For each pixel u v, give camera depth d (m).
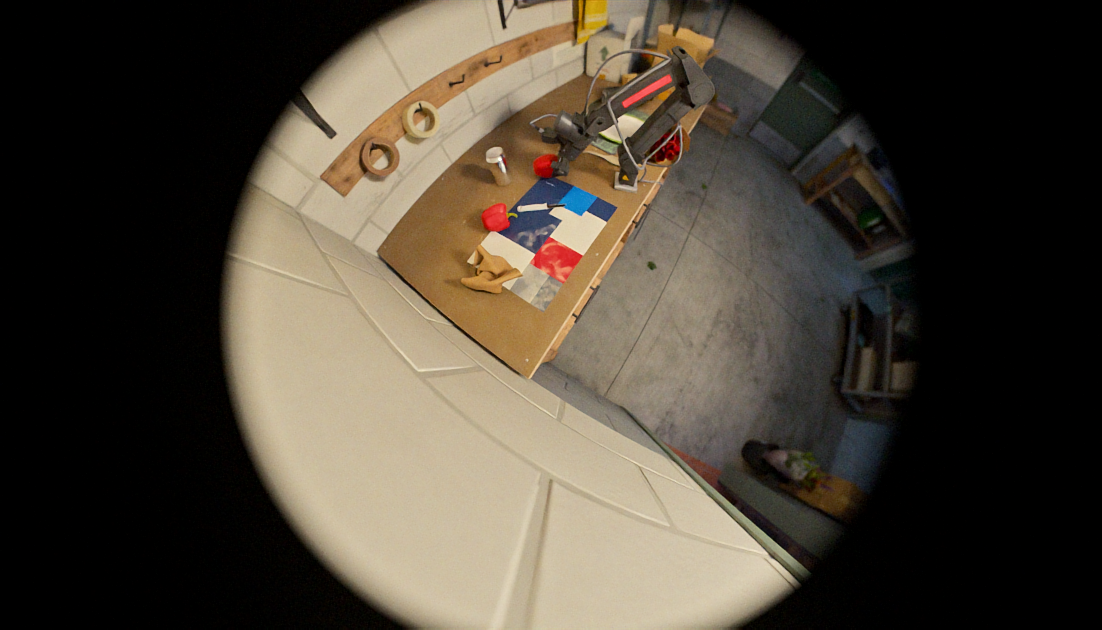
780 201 1.764
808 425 1.242
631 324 1.441
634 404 1.330
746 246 1.599
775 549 0.159
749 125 1.796
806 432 1.228
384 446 0.096
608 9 0.525
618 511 0.180
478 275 0.527
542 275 0.554
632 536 0.142
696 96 0.282
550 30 0.488
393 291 0.417
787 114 1.426
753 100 1.498
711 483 1.186
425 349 0.286
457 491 0.105
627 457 0.382
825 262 1.610
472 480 0.124
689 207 1.665
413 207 0.614
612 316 1.451
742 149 1.940
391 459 0.092
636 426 0.868
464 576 0.055
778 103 1.397
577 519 0.140
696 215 1.648
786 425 1.256
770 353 1.393
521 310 0.536
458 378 0.283
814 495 0.800
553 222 0.589
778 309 1.475
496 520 0.100
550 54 0.603
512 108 0.700
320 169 0.285
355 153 0.334
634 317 1.451
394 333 0.251
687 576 0.102
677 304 1.473
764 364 1.375
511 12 0.353
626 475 0.288
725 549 0.154
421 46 0.279
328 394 0.091
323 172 0.293
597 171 0.637
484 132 0.682
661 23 0.908
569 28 0.529
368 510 0.056
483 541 0.080
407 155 0.486
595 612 0.060
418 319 0.385
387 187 0.493
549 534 0.110
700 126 1.997
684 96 0.310
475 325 0.527
